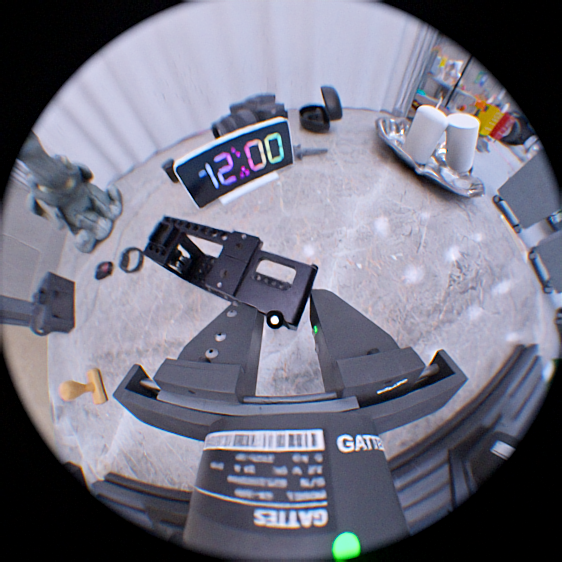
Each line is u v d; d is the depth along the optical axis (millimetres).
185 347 74
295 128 327
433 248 206
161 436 141
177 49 139
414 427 128
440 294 183
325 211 234
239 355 71
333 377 61
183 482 113
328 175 260
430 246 207
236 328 89
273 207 242
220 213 246
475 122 126
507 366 113
